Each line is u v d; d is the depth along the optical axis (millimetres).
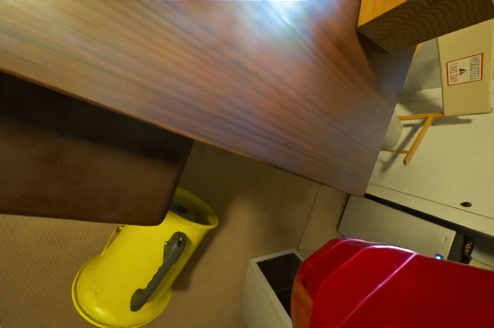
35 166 200
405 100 1348
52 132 201
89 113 213
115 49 95
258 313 1071
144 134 241
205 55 118
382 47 217
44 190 208
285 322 854
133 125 234
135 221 260
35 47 81
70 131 208
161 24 103
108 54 93
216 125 130
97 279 561
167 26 105
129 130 232
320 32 166
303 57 161
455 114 947
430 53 971
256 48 136
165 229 585
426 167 1115
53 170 207
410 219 1310
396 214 1391
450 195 988
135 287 560
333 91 189
